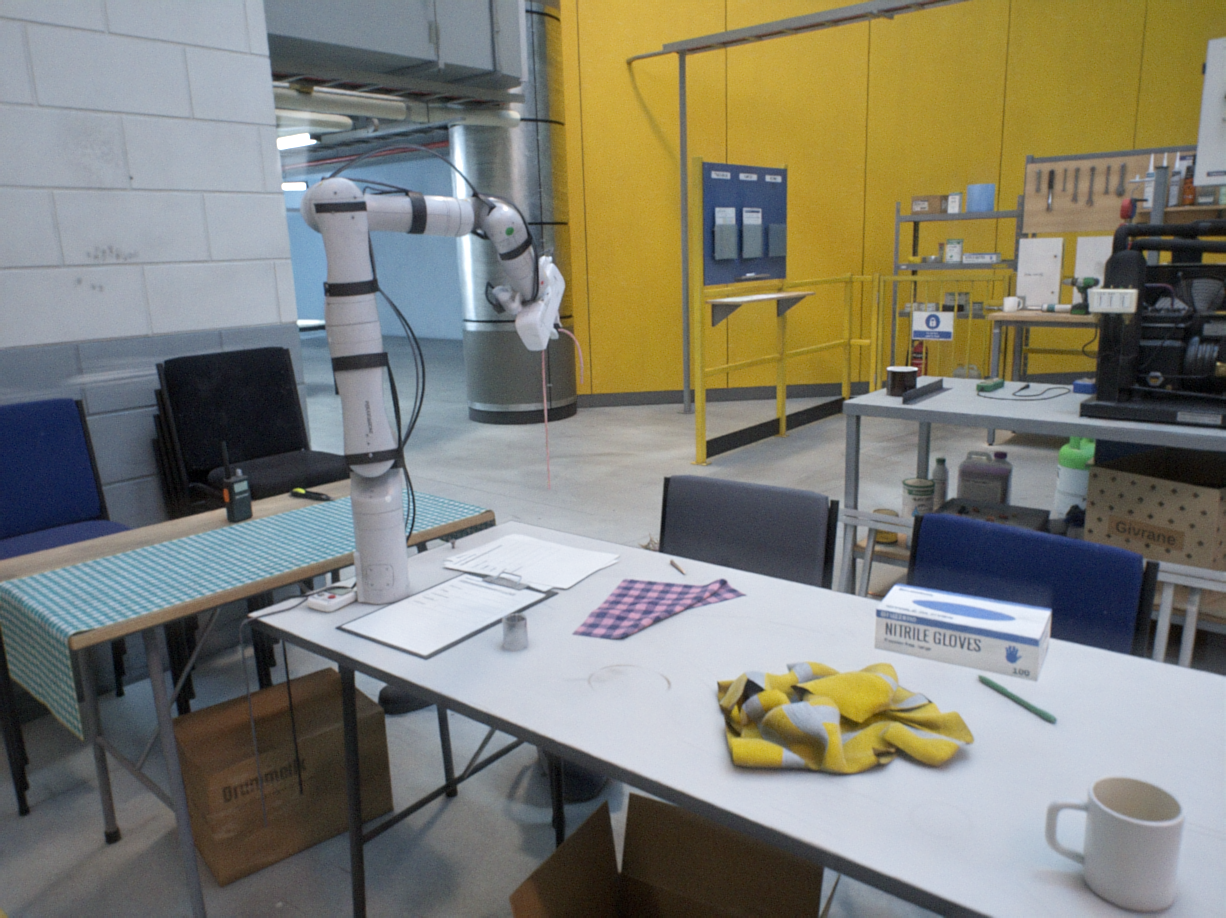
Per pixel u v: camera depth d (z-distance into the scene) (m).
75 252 2.712
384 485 1.658
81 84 2.671
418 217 1.605
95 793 2.382
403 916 1.904
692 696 1.289
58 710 1.673
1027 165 5.944
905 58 7.475
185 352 2.998
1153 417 2.750
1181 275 3.016
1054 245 5.816
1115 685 1.281
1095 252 5.674
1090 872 0.882
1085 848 0.891
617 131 7.397
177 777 1.791
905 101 7.550
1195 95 7.755
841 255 7.783
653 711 1.251
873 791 1.054
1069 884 0.893
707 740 1.174
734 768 1.109
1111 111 7.720
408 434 1.628
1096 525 3.035
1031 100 7.640
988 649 1.327
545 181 6.909
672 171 7.505
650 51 7.286
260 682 2.764
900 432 6.474
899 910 1.875
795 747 1.125
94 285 2.762
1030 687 1.284
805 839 0.974
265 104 3.106
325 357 12.465
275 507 2.335
